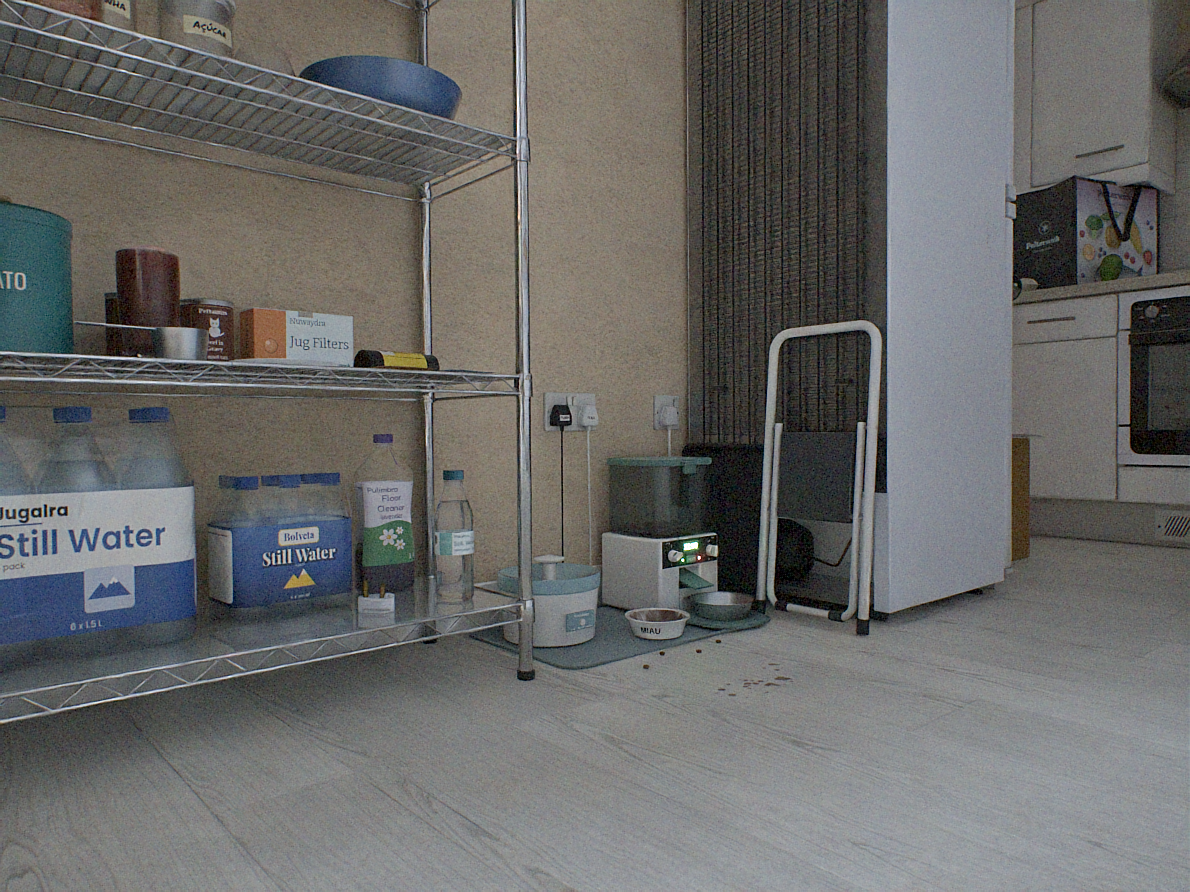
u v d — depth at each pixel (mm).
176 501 1097
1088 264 3002
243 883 754
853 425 1734
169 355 1040
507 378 1394
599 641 1586
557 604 1530
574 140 1860
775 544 1805
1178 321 2708
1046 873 761
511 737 1102
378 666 1440
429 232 1578
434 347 1632
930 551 1787
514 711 1204
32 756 1058
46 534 1008
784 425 1866
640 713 1191
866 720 1156
